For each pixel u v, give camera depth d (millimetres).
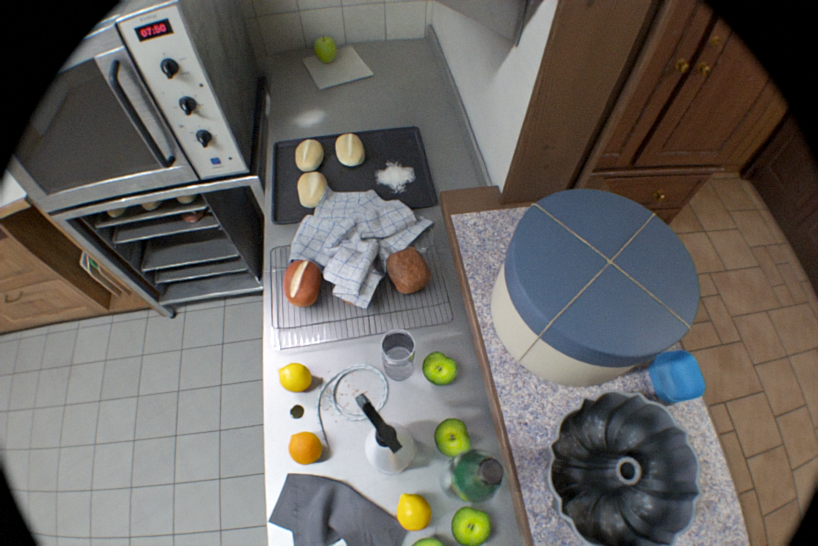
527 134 715
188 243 1558
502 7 630
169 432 1568
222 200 1365
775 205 2133
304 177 960
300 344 825
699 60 988
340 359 812
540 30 593
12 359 1678
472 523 655
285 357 812
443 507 694
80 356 1700
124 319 1789
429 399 780
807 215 1852
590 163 814
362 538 659
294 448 677
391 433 491
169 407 1614
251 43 1271
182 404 1622
